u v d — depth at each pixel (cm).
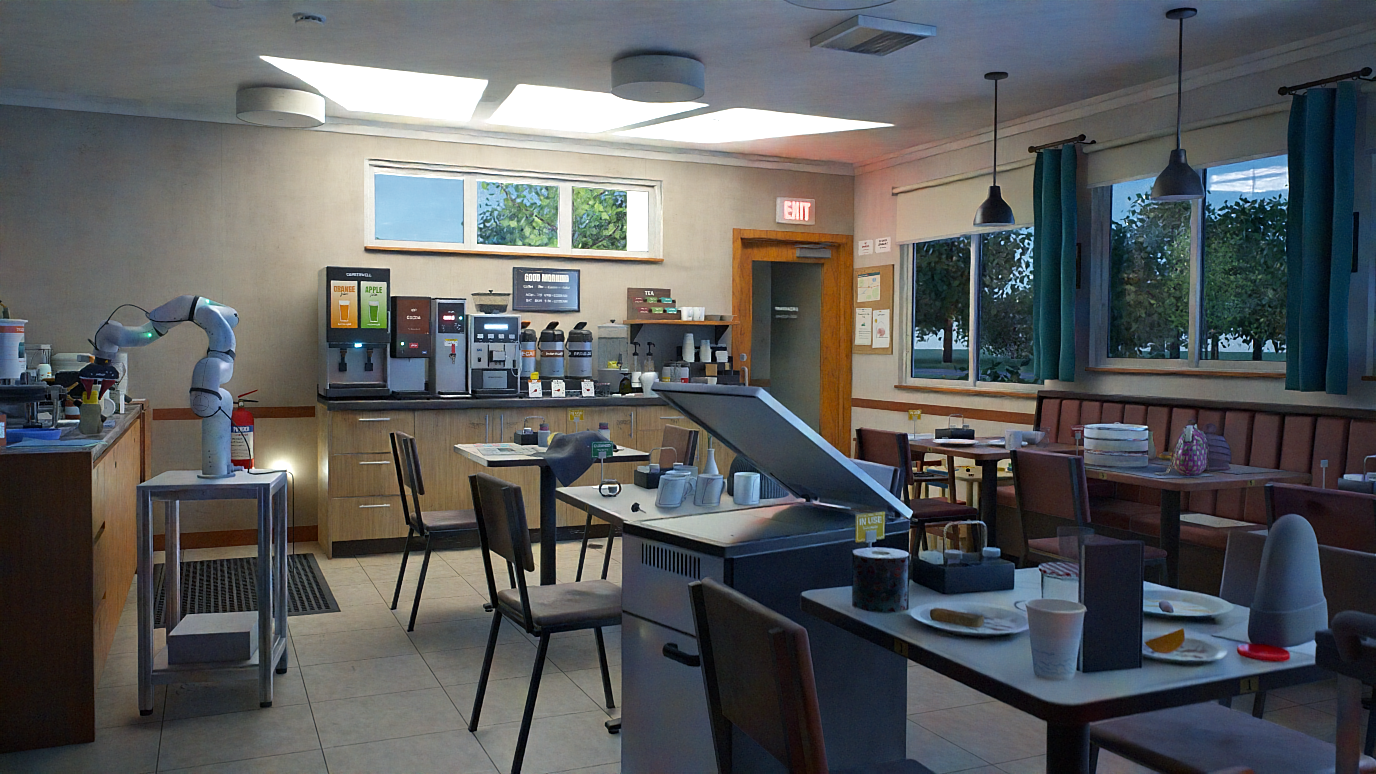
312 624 475.7
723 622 183.6
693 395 255.1
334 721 354.5
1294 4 434.7
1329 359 458.7
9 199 601.9
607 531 694.1
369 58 528.4
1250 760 208.3
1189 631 191.5
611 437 685.7
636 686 254.5
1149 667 169.8
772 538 239.1
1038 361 634.3
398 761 321.1
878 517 220.1
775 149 766.2
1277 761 207.9
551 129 700.6
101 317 622.4
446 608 506.1
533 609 322.0
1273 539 183.6
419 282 695.9
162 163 632.7
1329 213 469.0
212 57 528.8
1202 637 187.6
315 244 669.0
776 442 259.3
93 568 334.8
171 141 634.3
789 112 643.9
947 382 733.6
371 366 640.8
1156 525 498.8
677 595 241.2
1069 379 602.8
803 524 257.0
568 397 683.5
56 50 518.2
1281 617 180.5
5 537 323.2
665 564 254.7
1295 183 483.1
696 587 187.9
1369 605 214.8
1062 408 614.3
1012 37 484.1
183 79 573.9
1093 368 600.8
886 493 257.9
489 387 670.2
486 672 347.7
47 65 546.7
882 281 792.9
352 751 328.7
